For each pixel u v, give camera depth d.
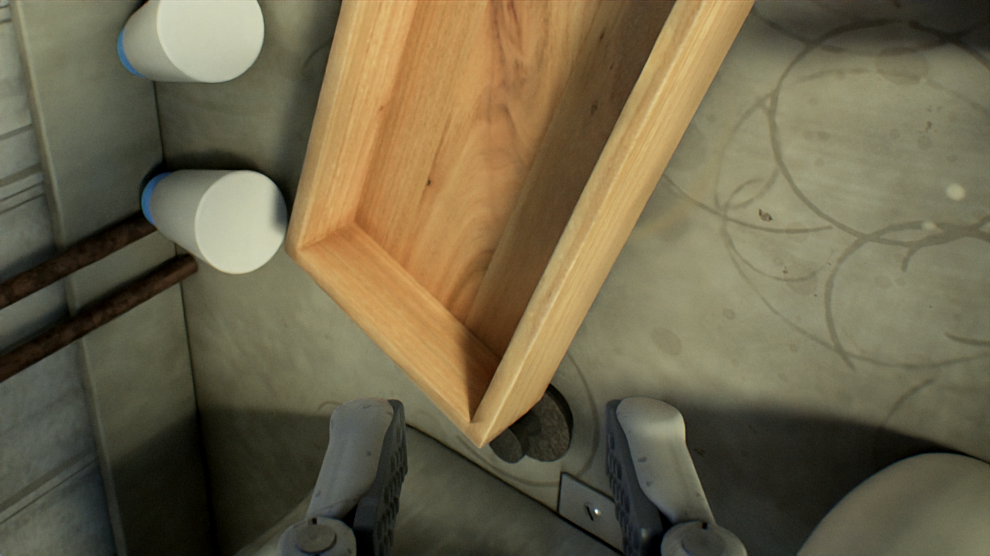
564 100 0.416
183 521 0.812
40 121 0.597
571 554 0.512
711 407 0.443
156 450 0.761
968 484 0.344
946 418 0.371
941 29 0.324
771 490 0.438
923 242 0.353
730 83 0.381
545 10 0.408
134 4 0.623
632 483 0.155
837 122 0.358
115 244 0.639
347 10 0.434
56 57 0.591
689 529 0.143
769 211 0.389
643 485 0.154
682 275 0.428
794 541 0.439
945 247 0.349
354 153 0.504
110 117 0.635
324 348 0.634
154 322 0.719
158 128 0.668
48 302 0.667
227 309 0.699
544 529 0.526
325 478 0.161
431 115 0.478
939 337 0.362
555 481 0.532
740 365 0.425
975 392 0.360
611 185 0.360
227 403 0.749
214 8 0.525
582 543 0.518
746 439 0.437
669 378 0.454
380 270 0.527
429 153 0.487
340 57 0.447
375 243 0.542
